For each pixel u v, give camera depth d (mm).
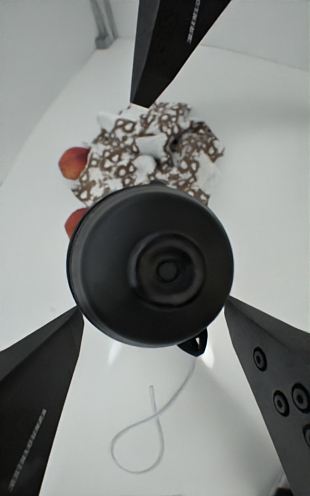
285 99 487
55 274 420
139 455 325
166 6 56
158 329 62
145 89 76
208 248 64
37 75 451
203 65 538
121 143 444
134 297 61
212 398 343
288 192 423
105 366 371
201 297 63
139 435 335
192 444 324
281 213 413
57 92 541
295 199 418
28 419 53
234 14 443
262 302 377
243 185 434
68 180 470
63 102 541
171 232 52
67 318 84
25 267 429
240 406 335
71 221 371
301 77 508
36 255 434
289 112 475
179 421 337
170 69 76
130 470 318
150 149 413
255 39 490
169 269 54
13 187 482
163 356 369
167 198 65
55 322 81
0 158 456
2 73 364
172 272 54
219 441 321
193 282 52
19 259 435
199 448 321
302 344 54
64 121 520
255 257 397
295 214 411
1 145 445
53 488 311
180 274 54
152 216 63
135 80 72
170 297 51
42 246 437
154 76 74
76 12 450
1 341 395
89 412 352
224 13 449
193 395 348
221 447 318
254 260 396
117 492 306
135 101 78
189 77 526
